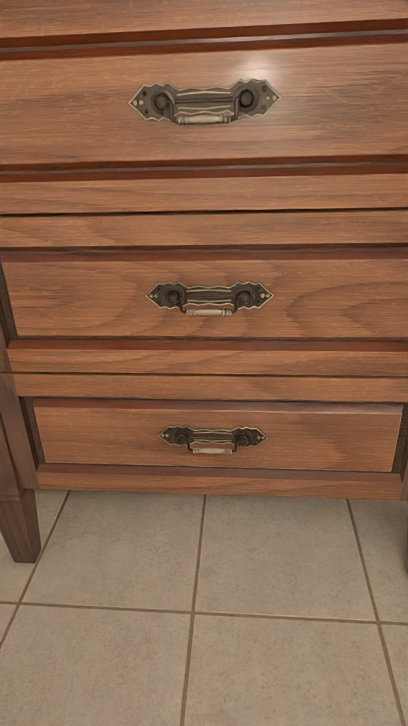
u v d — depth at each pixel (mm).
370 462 627
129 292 547
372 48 425
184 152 475
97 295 551
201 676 620
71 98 461
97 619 693
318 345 564
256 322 551
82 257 537
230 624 680
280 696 597
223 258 523
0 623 692
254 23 423
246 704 590
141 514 866
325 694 597
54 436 649
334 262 513
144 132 470
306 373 575
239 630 672
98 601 718
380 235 496
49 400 631
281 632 668
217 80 445
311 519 843
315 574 746
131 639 665
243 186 485
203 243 514
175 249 528
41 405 630
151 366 587
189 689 607
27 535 744
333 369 570
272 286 530
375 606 698
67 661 642
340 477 646
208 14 422
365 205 484
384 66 430
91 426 636
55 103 464
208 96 450
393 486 642
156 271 533
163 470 667
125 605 711
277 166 482
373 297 527
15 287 555
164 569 763
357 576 741
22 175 504
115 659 642
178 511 870
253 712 582
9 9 432
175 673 624
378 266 511
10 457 670
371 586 726
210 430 621
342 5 412
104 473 671
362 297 528
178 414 617
